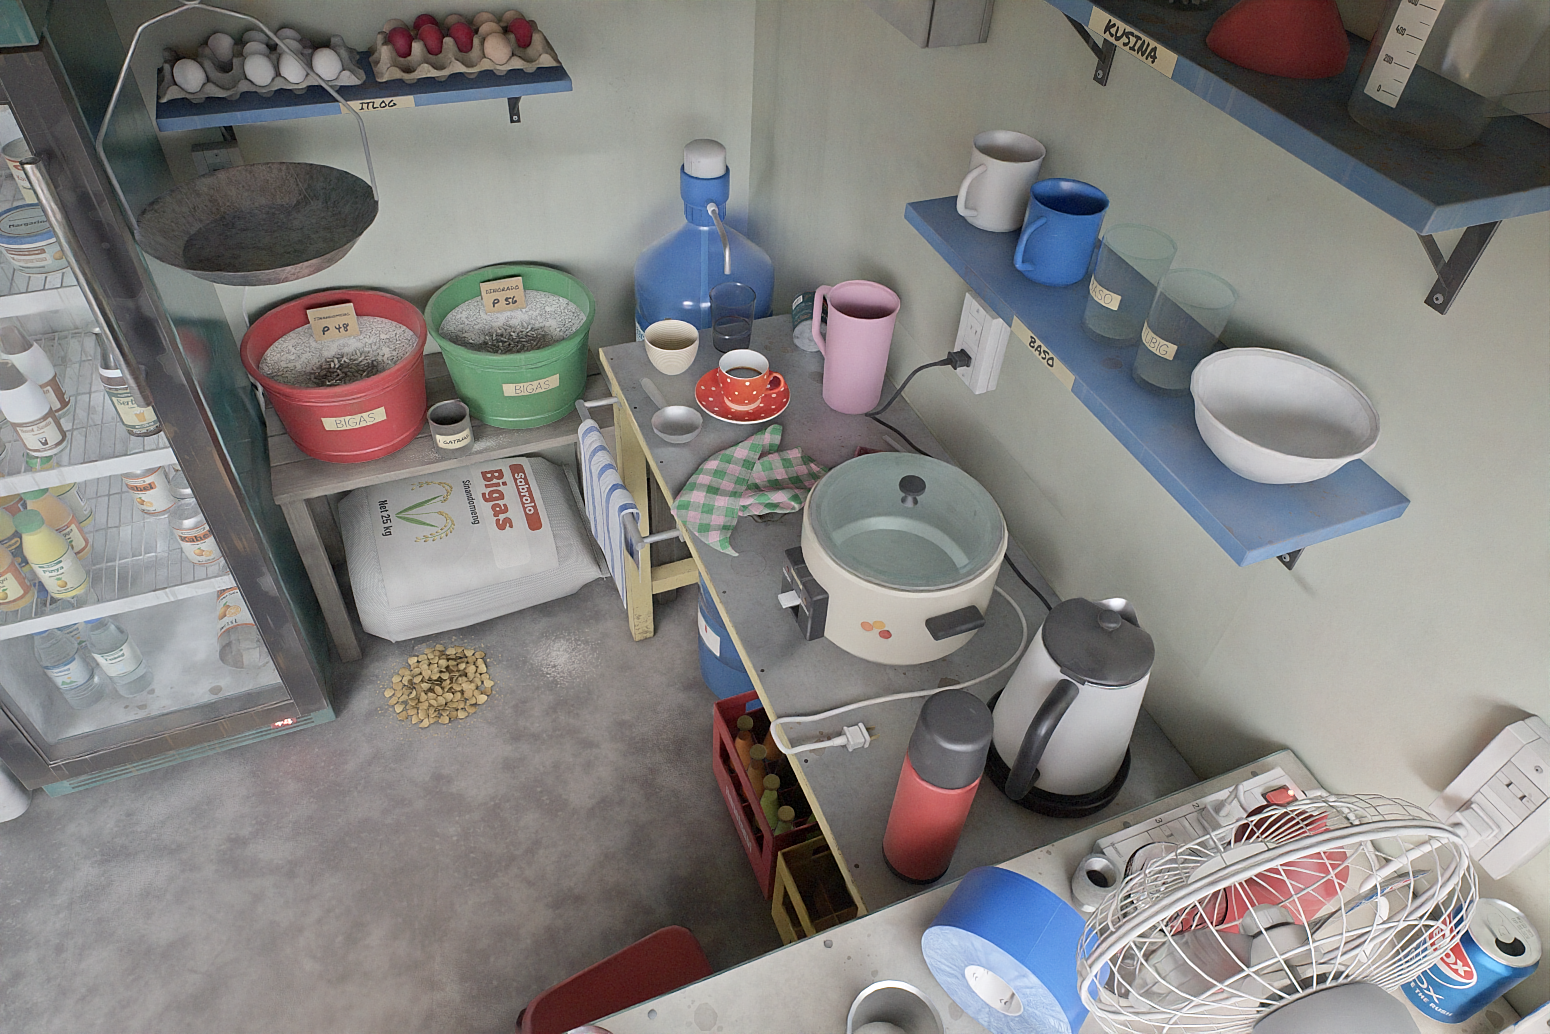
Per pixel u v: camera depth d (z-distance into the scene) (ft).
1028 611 4.576
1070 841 3.205
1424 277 2.690
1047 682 3.555
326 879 6.039
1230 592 3.638
